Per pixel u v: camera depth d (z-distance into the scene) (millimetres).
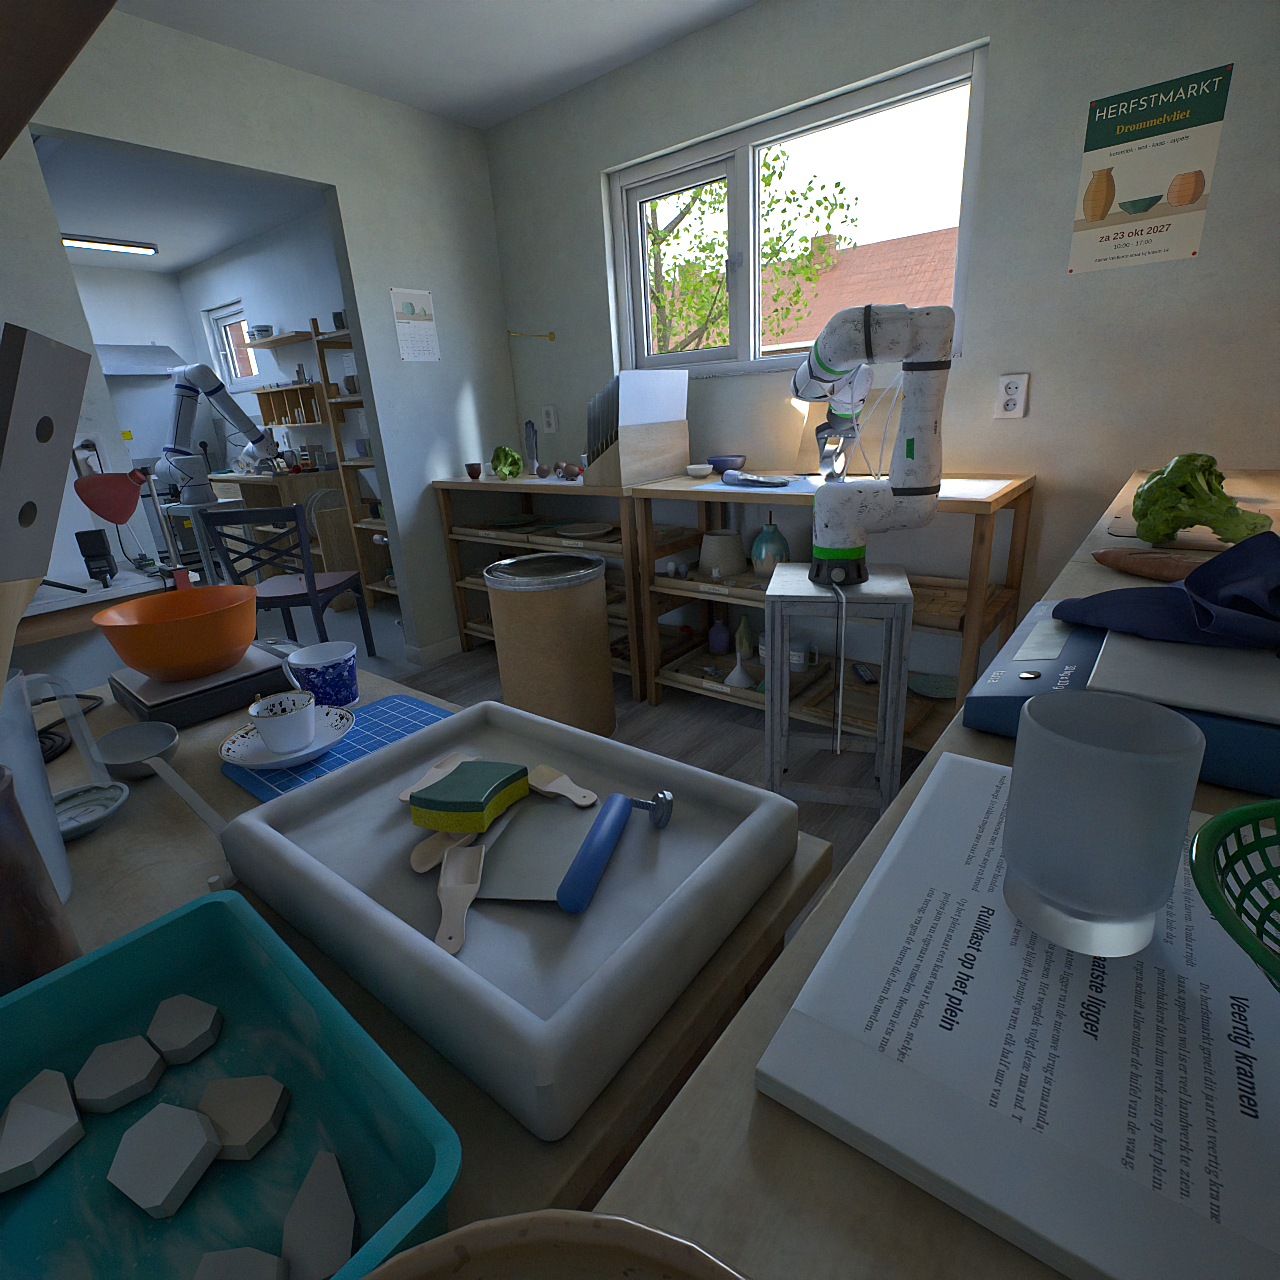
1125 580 915
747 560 2730
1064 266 1944
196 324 5596
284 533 2843
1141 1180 225
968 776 461
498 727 740
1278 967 241
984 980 303
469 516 3401
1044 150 1896
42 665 2184
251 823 560
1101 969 305
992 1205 220
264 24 2191
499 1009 371
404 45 2367
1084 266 1915
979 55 1966
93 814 675
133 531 2317
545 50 2458
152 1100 388
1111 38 1747
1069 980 300
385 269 2859
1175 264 1797
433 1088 388
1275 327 1716
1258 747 428
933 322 1502
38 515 395
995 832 402
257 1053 413
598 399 2448
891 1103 254
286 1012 421
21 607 403
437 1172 293
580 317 3087
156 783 745
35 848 446
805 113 2300
